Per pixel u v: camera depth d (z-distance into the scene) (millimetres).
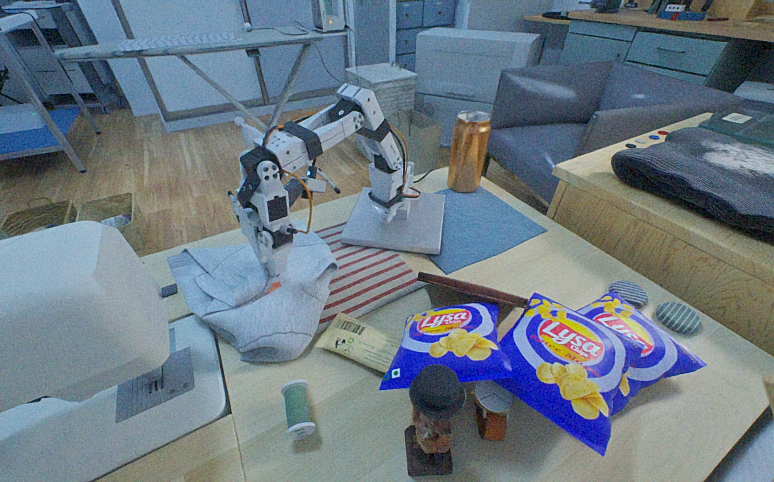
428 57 2291
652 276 549
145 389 387
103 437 348
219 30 2711
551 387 308
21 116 2304
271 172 357
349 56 3280
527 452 335
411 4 3469
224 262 498
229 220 1893
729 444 339
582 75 1660
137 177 2287
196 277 496
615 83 1641
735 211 453
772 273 419
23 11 2214
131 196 1829
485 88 2231
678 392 380
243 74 2975
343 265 544
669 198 545
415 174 2086
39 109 2050
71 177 2293
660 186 524
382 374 400
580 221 631
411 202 640
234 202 1993
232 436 348
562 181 638
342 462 329
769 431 356
